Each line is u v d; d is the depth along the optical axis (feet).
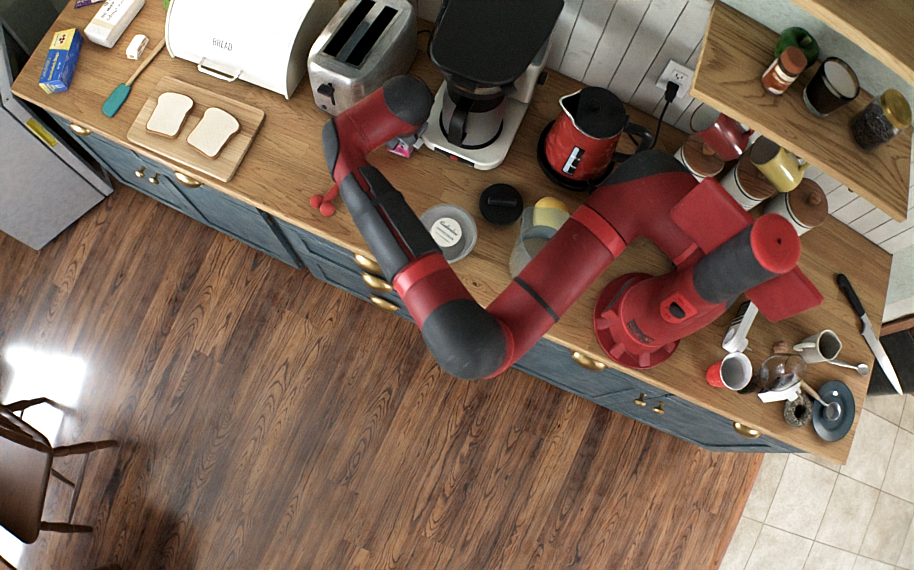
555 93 4.815
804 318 4.492
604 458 7.103
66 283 7.253
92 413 6.889
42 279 7.243
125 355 7.092
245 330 7.255
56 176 6.387
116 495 6.669
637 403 5.258
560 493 6.988
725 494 7.037
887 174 3.125
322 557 6.682
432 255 3.117
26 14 7.021
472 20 3.624
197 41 4.478
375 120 3.364
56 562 6.356
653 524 6.930
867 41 2.139
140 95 4.673
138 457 6.809
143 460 6.806
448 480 6.974
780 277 2.734
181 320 7.237
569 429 7.168
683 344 4.400
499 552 6.796
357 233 4.476
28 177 5.999
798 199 4.200
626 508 6.969
